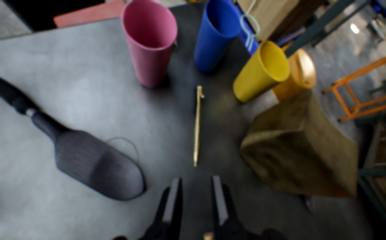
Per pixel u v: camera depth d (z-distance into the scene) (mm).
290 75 1016
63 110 205
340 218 327
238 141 293
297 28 1787
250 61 268
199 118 265
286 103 213
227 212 83
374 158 1414
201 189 239
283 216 278
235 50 374
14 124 183
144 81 242
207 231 224
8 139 177
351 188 163
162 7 200
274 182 255
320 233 296
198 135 254
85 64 234
